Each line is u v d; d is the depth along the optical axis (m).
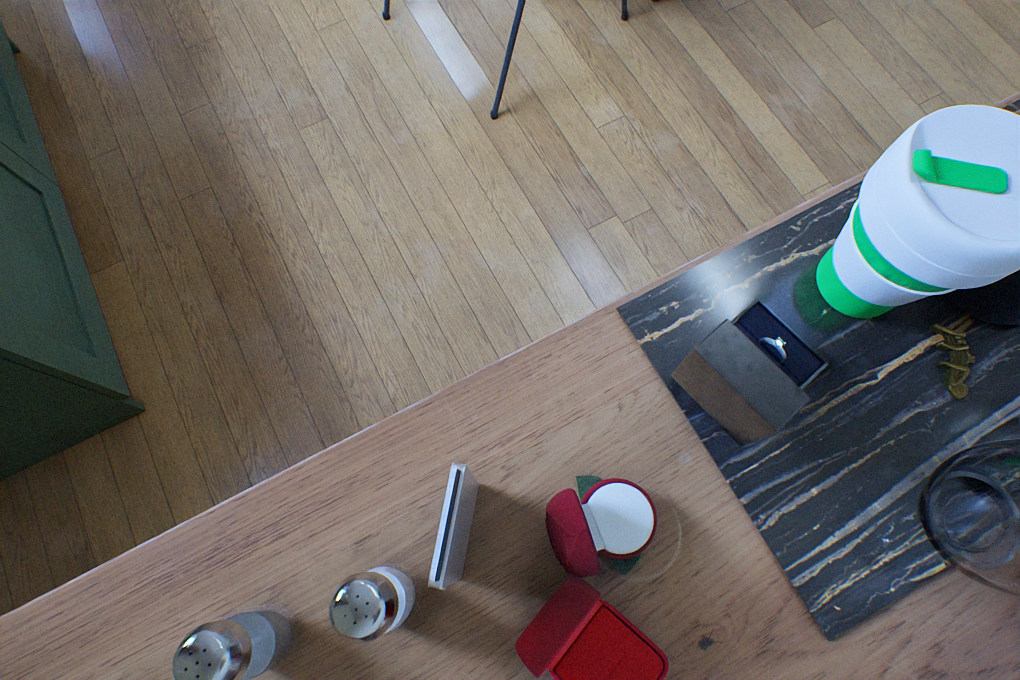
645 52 1.560
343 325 1.336
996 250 0.295
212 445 1.257
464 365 1.303
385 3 1.566
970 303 0.414
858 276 0.378
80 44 1.596
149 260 1.394
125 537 1.202
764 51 1.555
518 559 0.383
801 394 0.328
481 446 0.405
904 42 1.558
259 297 1.360
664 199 1.424
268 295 1.362
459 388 0.418
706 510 0.390
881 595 0.369
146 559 0.386
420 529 0.389
